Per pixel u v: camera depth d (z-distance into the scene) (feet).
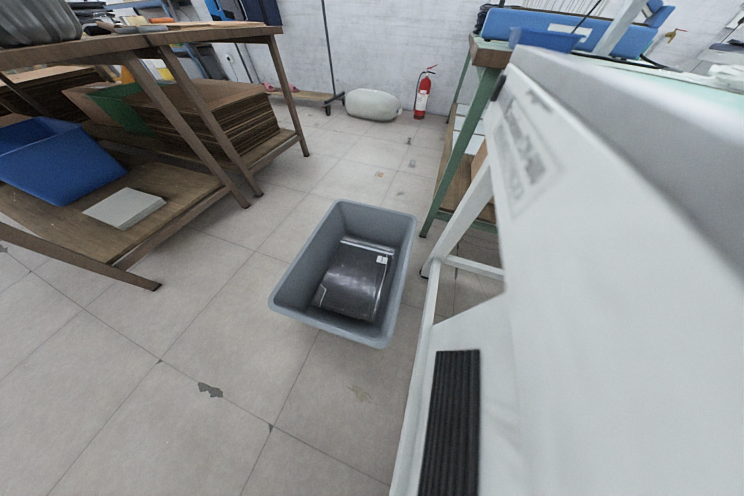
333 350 2.123
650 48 4.341
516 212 0.544
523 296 0.414
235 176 4.237
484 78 1.357
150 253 2.842
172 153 3.606
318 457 1.580
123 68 8.573
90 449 1.489
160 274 2.623
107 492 1.343
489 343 0.763
